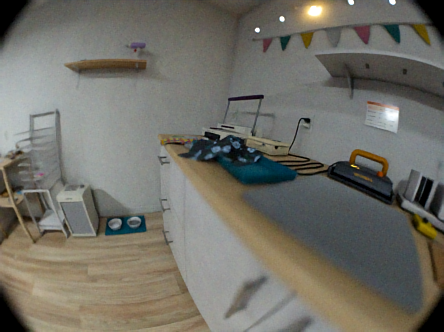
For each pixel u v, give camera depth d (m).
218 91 1.399
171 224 0.752
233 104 1.380
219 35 1.151
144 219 1.308
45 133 0.623
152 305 0.542
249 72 1.134
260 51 0.979
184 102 1.273
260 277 0.168
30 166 0.504
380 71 0.267
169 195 0.710
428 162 0.168
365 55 0.247
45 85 0.472
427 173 0.174
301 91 0.751
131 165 1.206
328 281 0.081
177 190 0.541
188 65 1.151
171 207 0.690
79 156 0.900
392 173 0.349
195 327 0.465
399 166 0.315
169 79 1.122
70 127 0.778
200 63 1.197
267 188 0.248
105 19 0.540
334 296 0.064
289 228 0.153
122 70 0.876
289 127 0.869
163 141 0.606
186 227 0.474
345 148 0.568
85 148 0.918
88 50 0.612
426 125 0.158
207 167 0.355
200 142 0.476
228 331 0.261
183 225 0.508
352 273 0.079
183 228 0.514
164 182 0.833
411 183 0.188
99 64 0.672
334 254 0.102
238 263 0.215
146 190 1.357
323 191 0.260
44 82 0.451
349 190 0.282
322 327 0.068
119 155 1.118
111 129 1.010
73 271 0.486
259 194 0.222
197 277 0.437
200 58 1.175
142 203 1.372
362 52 0.245
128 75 0.923
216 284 0.299
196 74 1.224
